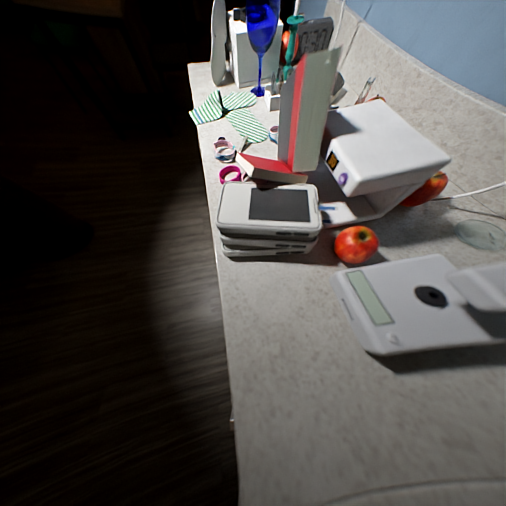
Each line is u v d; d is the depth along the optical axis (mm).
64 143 2011
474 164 372
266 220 272
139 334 1100
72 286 1260
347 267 313
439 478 208
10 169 1801
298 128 270
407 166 245
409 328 226
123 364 1032
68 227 1298
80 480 863
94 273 1302
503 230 342
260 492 200
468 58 388
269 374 241
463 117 380
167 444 885
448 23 413
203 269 1299
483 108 359
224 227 271
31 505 852
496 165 351
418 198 339
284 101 351
